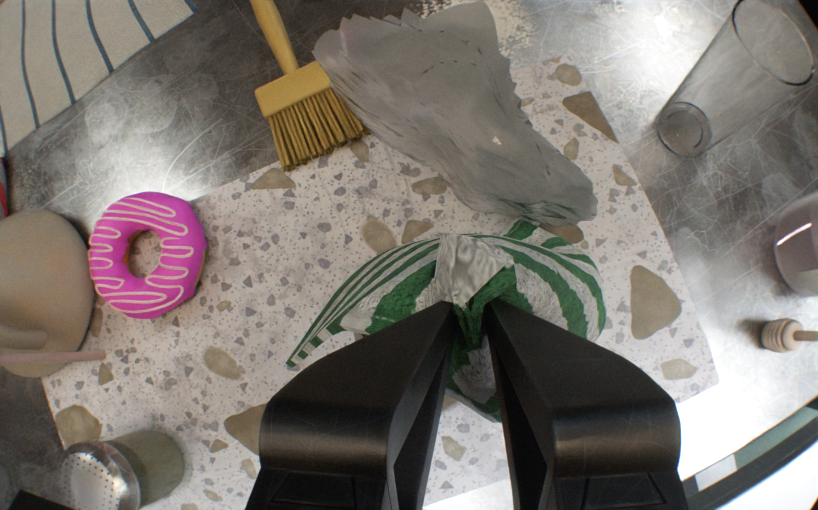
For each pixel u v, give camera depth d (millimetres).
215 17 417
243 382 369
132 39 426
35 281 344
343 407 74
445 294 137
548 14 377
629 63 364
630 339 338
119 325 389
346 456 70
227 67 407
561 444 66
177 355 379
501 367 121
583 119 362
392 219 370
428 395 118
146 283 351
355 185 377
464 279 131
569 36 373
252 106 399
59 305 359
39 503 66
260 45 406
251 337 373
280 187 384
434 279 143
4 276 323
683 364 330
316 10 404
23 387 398
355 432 71
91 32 437
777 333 297
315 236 376
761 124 343
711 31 358
